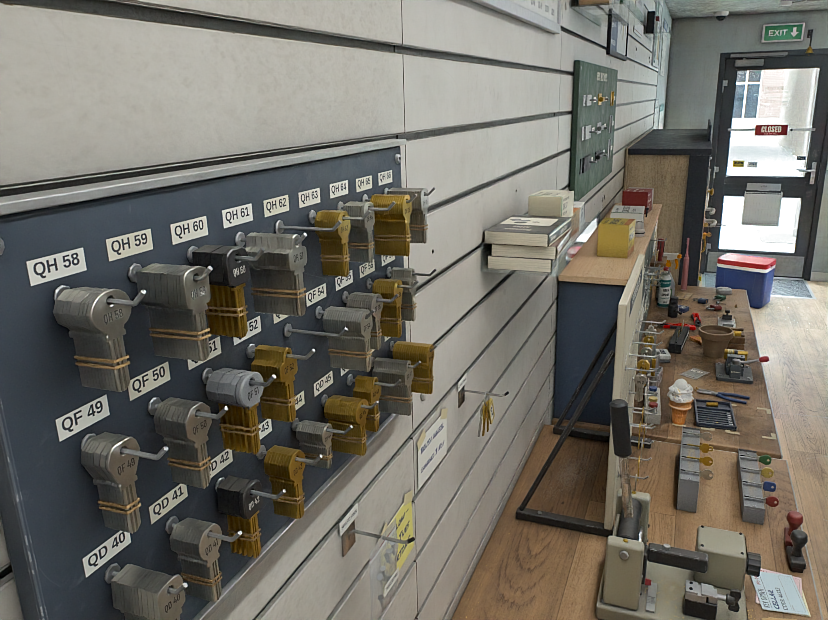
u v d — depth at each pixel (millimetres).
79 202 375
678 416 1952
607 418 1963
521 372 1572
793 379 4388
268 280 505
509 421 1500
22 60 358
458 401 1130
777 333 5226
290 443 604
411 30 822
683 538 1399
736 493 1551
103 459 377
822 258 6557
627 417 1159
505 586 1274
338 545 758
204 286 406
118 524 398
